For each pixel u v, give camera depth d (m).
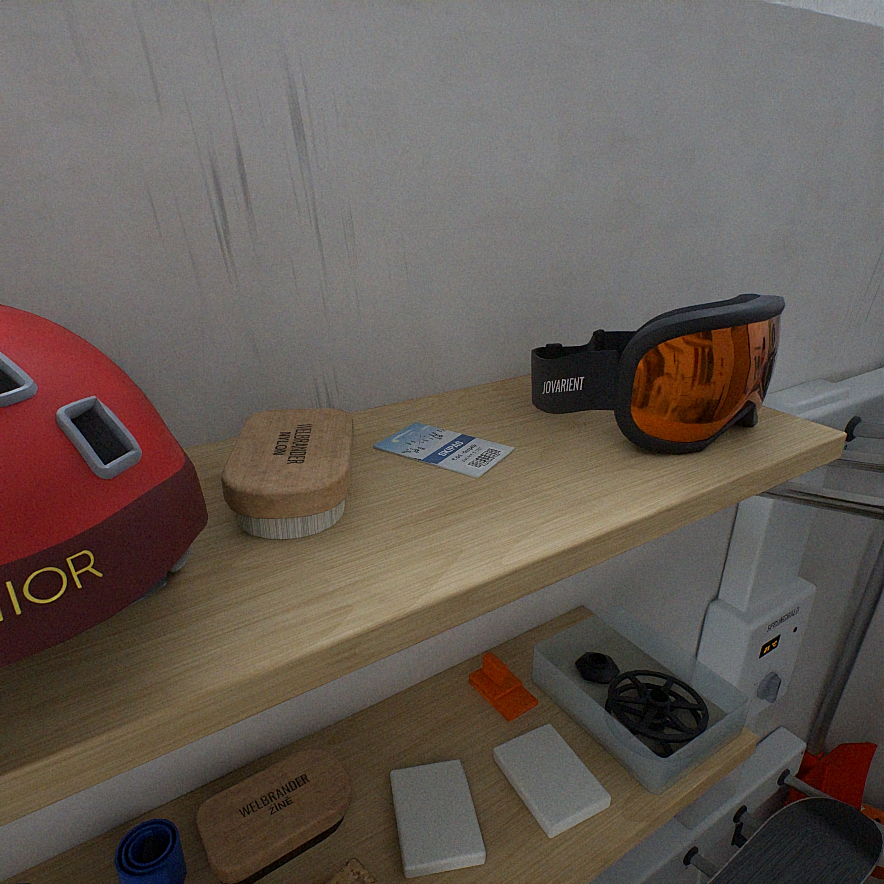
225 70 0.397
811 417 0.855
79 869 0.510
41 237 0.374
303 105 0.429
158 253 0.411
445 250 0.527
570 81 0.538
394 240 0.499
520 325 0.600
